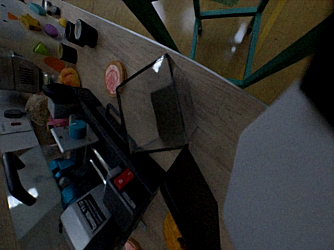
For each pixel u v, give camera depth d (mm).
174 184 88
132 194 122
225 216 55
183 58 150
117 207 116
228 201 58
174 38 994
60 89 181
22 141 352
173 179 91
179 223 81
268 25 671
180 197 86
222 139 139
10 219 235
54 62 291
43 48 252
